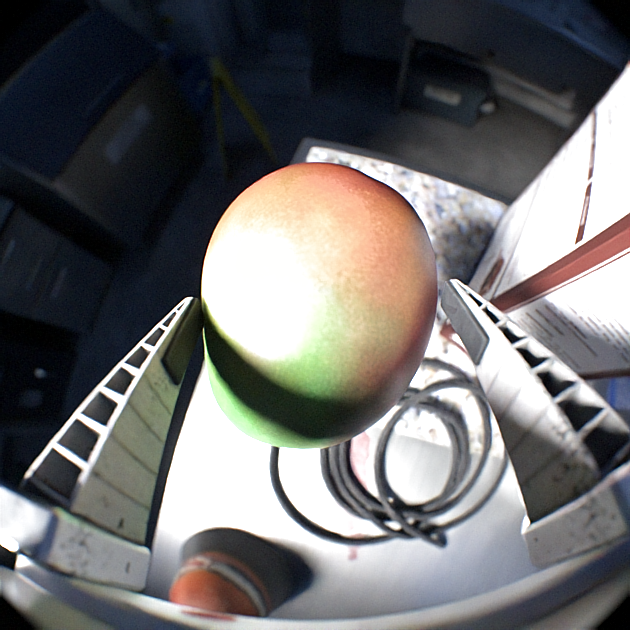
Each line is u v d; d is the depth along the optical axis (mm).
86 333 1282
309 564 240
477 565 223
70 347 1271
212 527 254
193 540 239
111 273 1338
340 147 352
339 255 77
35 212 1091
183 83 1234
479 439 259
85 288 1146
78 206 799
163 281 1312
